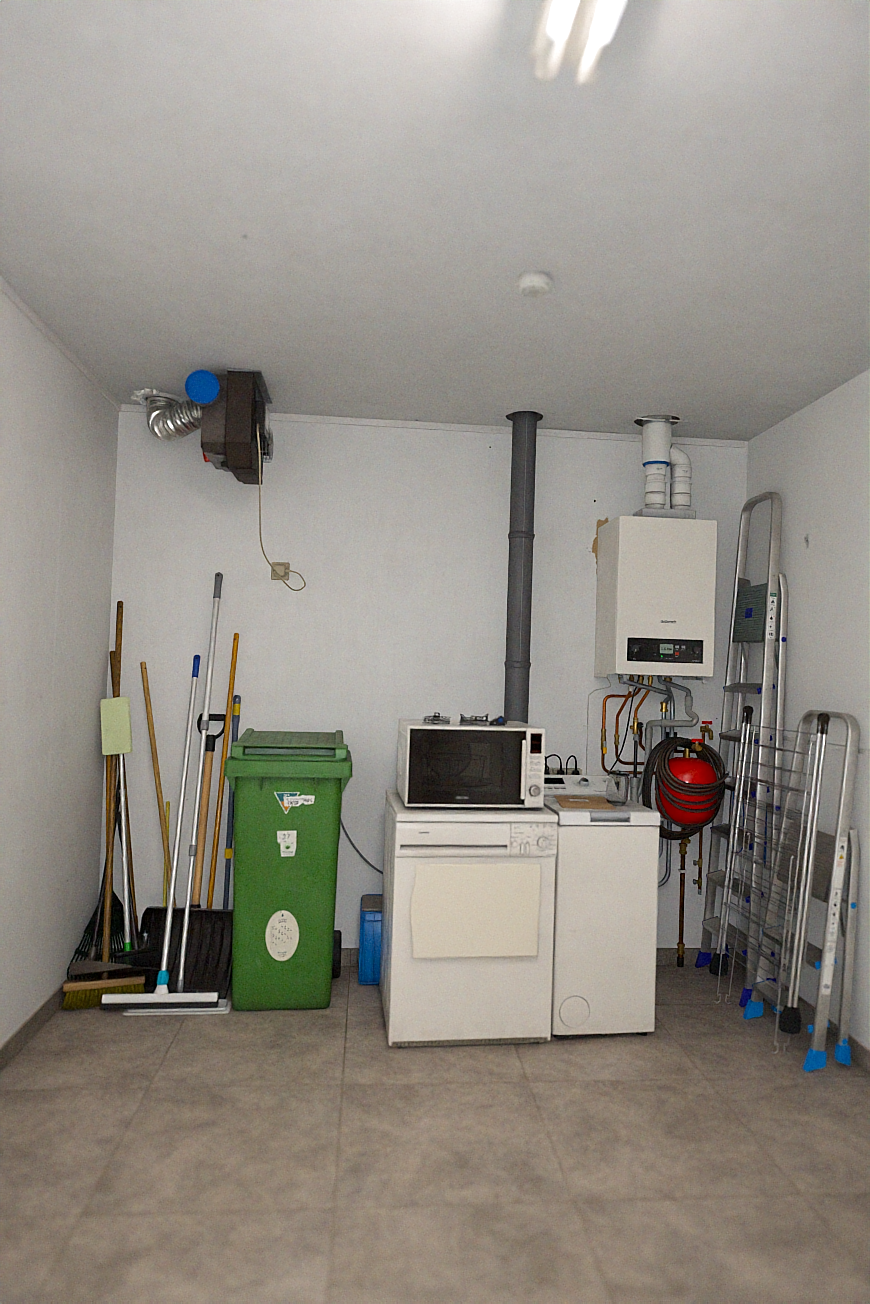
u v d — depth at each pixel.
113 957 3.663
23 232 2.247
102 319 2.806
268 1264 1.877
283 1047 2.943
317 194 2.021
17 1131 2.371
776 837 3.491
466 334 2.836
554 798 3.410
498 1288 1.826
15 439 2.672
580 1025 3.070
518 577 3.658
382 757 3.805
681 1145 2.406
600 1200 2.144
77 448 3.228
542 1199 2.140
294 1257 1.902
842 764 3.117
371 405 3.637
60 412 3.043
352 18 1.469
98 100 1.706
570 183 1.943
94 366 3.260
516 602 3.657
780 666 3.537
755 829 3.483
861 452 3.062
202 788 3.643
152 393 3.553
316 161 1.889
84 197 2.067
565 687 3.893
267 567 3.775
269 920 3.240
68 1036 2.976
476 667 3.855
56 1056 2.824
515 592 3.660
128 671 3.706
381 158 1.871
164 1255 1.895
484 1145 2.375
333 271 2.413
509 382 3.293
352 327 2.807
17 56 1.588
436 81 1.620
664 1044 3.063
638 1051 2.999
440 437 3.864
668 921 3.915
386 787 3.803
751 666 3.886
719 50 1.517
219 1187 2.147
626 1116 2.555
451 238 2.208
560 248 2.242
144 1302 1.755
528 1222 2.049
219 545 3.757
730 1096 2.697
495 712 3.859
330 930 3.280
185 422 3.452
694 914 3.927
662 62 1.551
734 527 3.989
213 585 3.750
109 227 2.207
